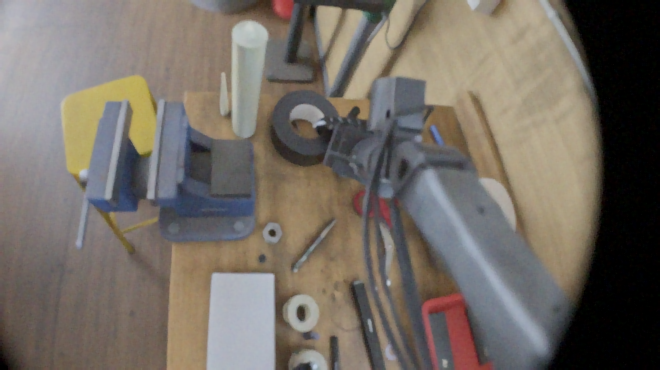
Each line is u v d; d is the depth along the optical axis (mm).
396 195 292
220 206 448
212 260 485
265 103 632
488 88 635
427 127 676
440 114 701
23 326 1068
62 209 1298
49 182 1337
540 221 504
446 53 774
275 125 557
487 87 637
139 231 1320
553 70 467
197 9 1962
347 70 1125
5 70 1549
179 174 367
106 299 1182
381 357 450
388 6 855
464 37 702
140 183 433
